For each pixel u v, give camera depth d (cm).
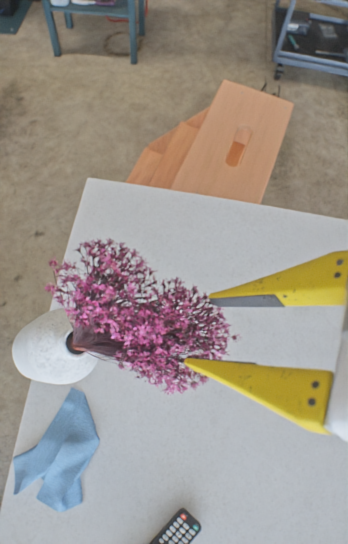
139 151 196.4
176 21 239.0
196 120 143.4
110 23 234.6
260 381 21.9
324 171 199.6
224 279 79.8
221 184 111.3
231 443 67.9
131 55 215.1
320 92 222.4
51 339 47.8
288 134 207.6
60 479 62.6
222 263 81.2
